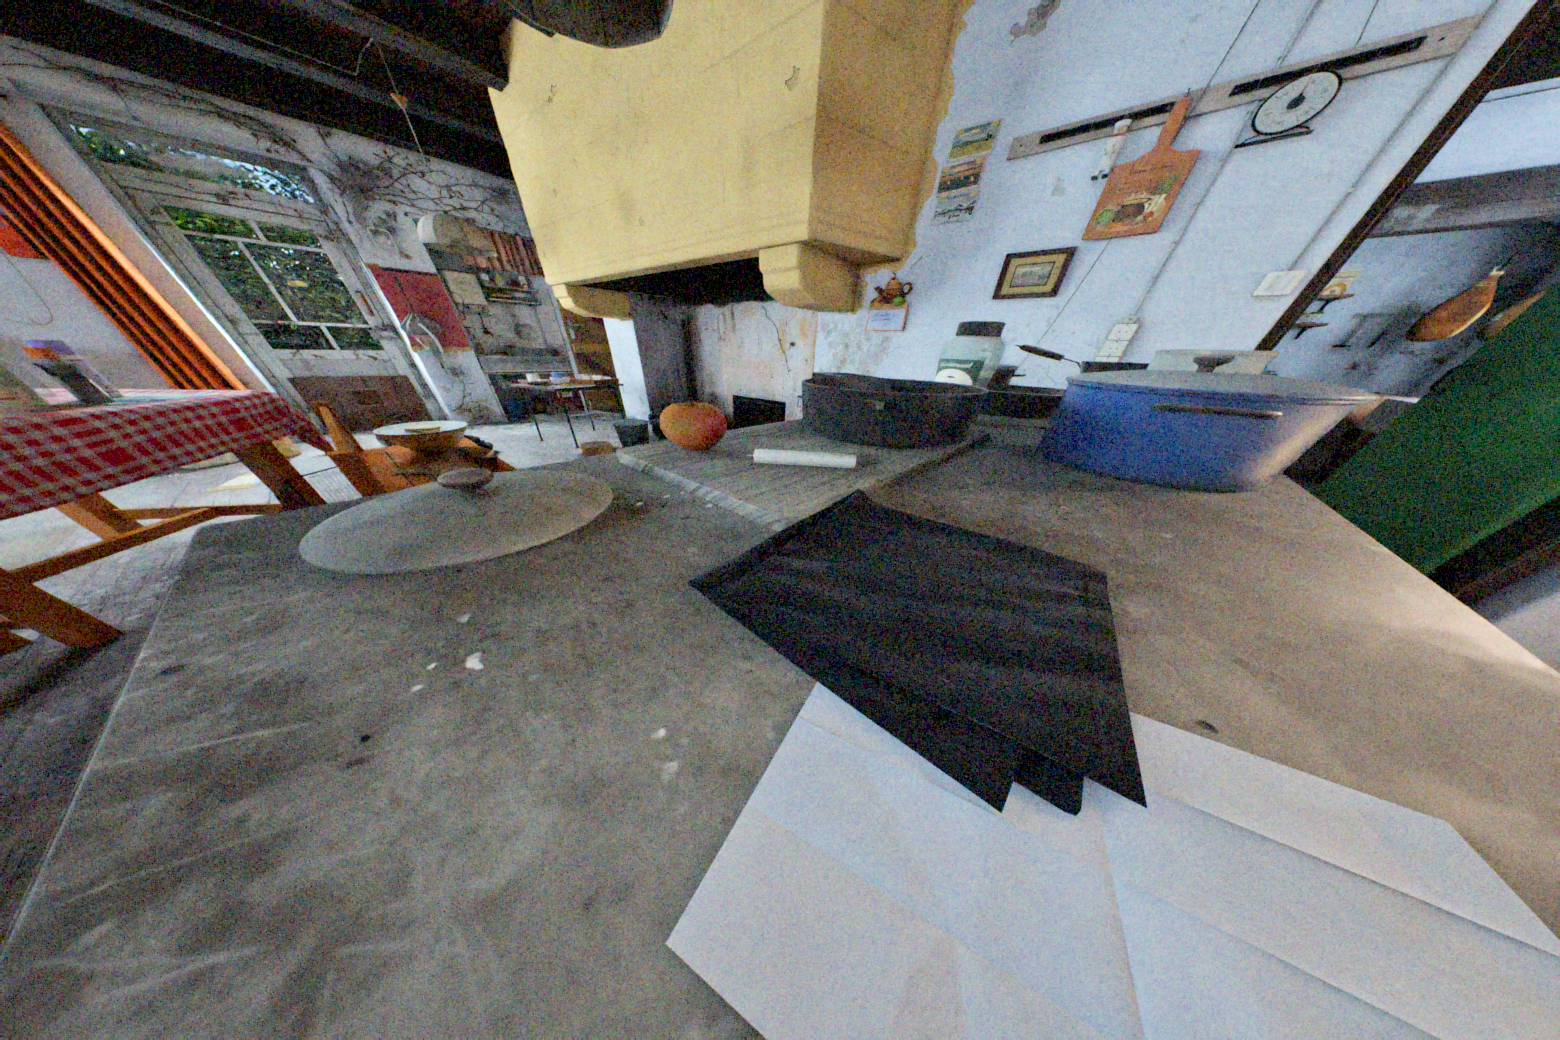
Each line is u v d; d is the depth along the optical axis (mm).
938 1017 70
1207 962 77
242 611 166
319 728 118
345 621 162
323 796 100
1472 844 98
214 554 207
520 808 99
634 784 106
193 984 71
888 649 151
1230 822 101
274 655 144
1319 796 108
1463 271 2679
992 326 568
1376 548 258
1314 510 323
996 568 211
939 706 129
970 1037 68
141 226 2222
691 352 3453
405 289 2900
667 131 1454
